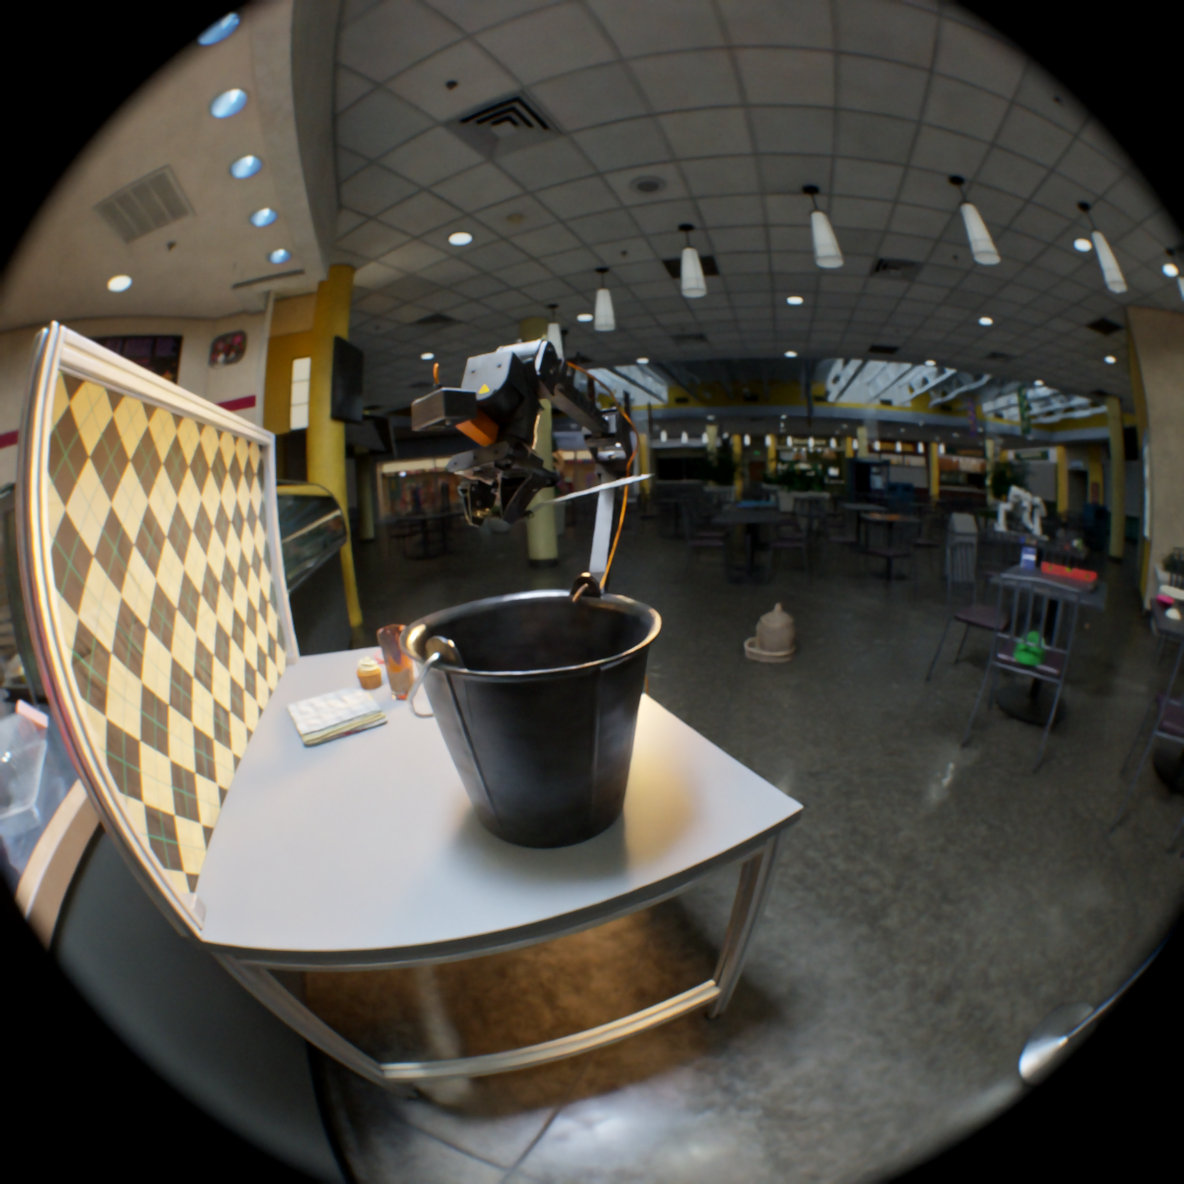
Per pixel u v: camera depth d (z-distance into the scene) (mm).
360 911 354
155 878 193
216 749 512
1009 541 2744
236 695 662
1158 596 926
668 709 2430
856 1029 516
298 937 286
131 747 270
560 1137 325
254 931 266
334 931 313
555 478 543
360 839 479
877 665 2677
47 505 156
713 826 525
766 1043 565
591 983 837
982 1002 381
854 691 2379
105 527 277
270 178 1147
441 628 602
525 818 479
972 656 2530
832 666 2764
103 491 268
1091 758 1055
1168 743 669
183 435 492
